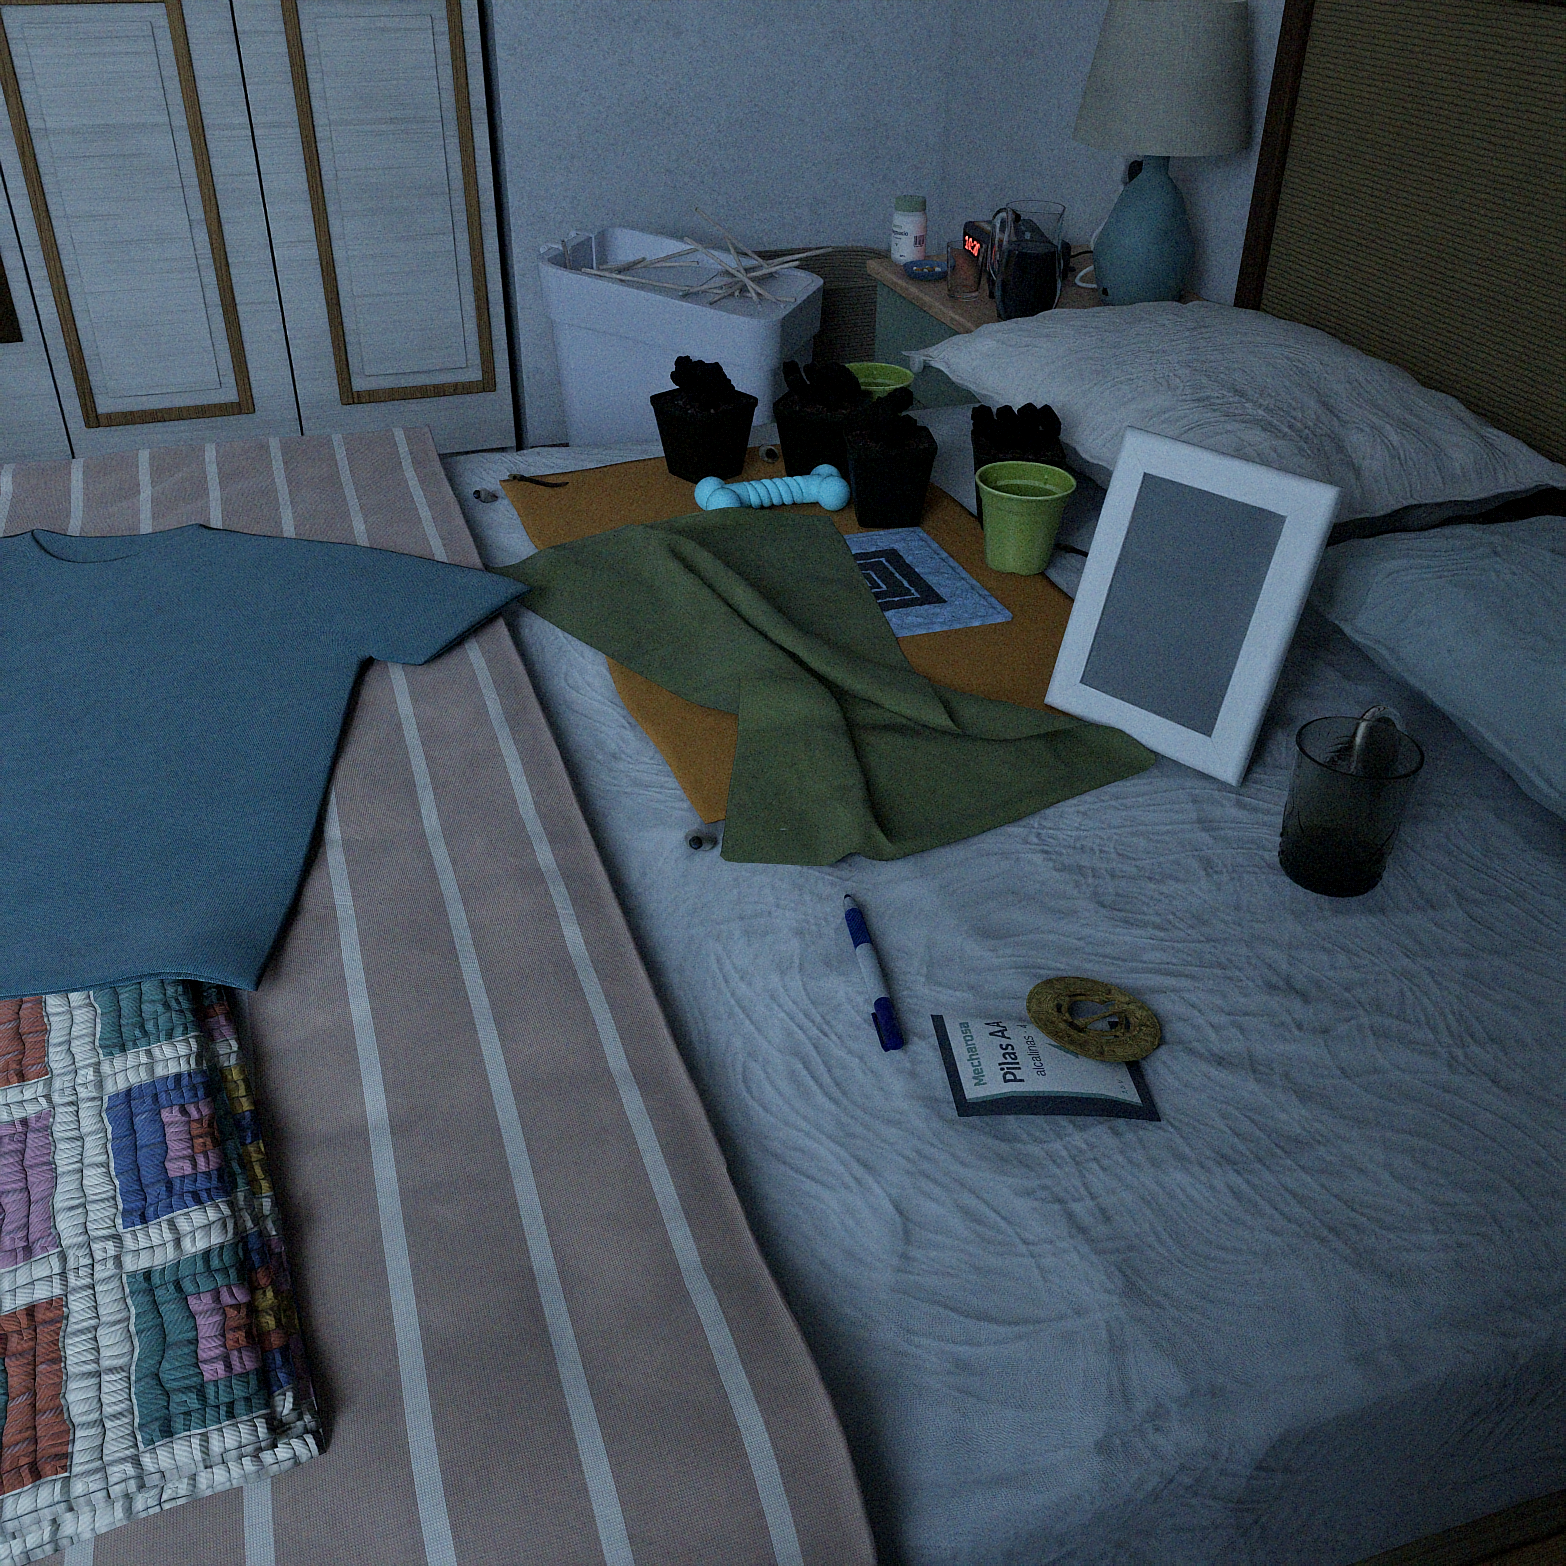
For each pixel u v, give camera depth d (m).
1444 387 1.692
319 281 2.684
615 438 2.367
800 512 1.548
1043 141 2.538
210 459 1.569
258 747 1.085
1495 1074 0.861
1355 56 1.740
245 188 2.569
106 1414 0.607
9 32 2.351
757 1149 0.806
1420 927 0.974
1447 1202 0.783
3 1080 0.771
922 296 2.138
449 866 0.986
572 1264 0.711
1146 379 1.518
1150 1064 0.863
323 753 1.082
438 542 1.426
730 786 1.098
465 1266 0.704
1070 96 2.433
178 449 1.588
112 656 1.201
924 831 1.058
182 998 0.824
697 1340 0.663
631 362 2.288
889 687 1.191
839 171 2.863
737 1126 0.820
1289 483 1.047
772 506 1.561
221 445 1.602
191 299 2.627
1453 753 1.162
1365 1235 0.764
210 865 0.961
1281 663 1.074
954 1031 0.860
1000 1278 0.735
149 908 0.919
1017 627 1.328
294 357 2.737
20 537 1.403
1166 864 1.035
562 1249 0.720
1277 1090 0.848
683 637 1.298
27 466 1.544
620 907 0.949
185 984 0.835
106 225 2.526
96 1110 0.754
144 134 2.476
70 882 0.944
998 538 1.400
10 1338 0.641
